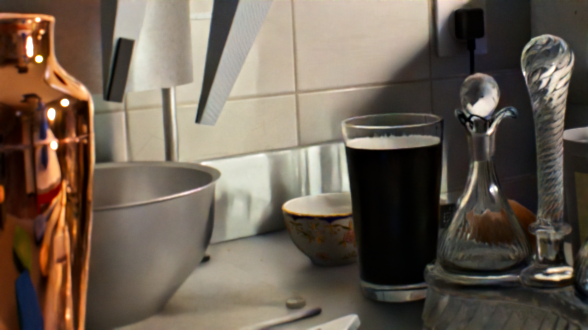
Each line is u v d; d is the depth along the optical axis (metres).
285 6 1.017
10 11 0.508
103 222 0.634
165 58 0.677
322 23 1.047
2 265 0.487
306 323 0.700
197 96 0.955
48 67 0.511
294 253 0.902
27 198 0.486
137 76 0.657
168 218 0.664
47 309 0.502
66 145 0.500
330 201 0.920
